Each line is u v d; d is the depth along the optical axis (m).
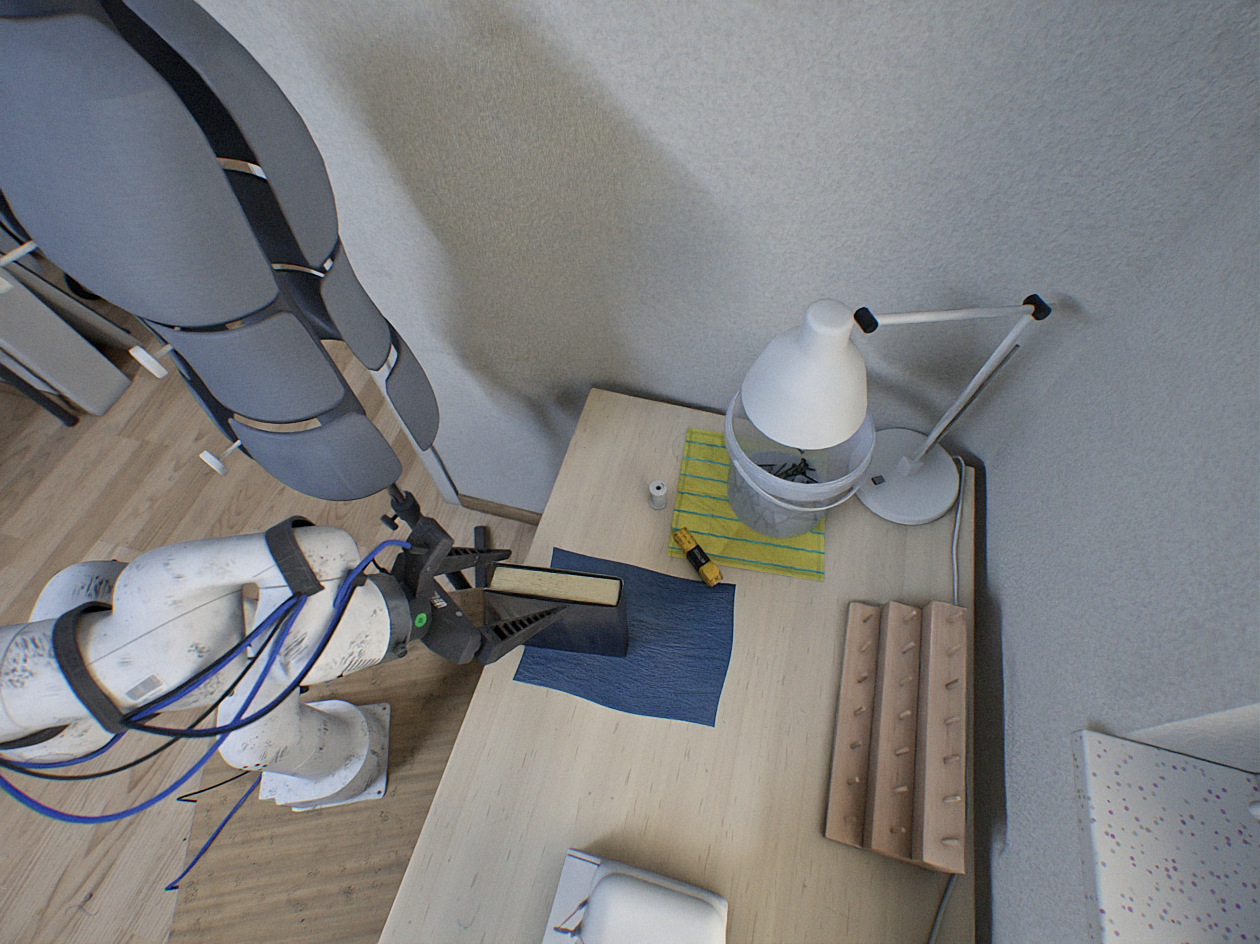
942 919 0.721
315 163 0.537
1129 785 0.579
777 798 0.787
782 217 0.786
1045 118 0.619
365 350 0.694
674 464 1.039
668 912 0.494
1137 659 0.597
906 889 0.736
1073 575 0.732
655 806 0.786
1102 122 0.609
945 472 0.995
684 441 1.061
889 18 0.585
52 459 1.958
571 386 1.211
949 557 0.945
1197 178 0.629
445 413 1.431
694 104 0.698
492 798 0.794
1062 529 0.777
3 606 1.718
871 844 0.720
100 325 2.019
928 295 0.823
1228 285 0.592
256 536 0.493
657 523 0.985
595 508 1.001
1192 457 0.586
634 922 0.489
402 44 0.732
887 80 0.627
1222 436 0.556
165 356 2.164
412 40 0.725
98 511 1.861
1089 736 0.601
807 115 0.676
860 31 0.599
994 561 0.946
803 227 0.790
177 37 0.416
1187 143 0.606
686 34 0.642
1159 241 0.688
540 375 1.208
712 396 1.120
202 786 0.909
